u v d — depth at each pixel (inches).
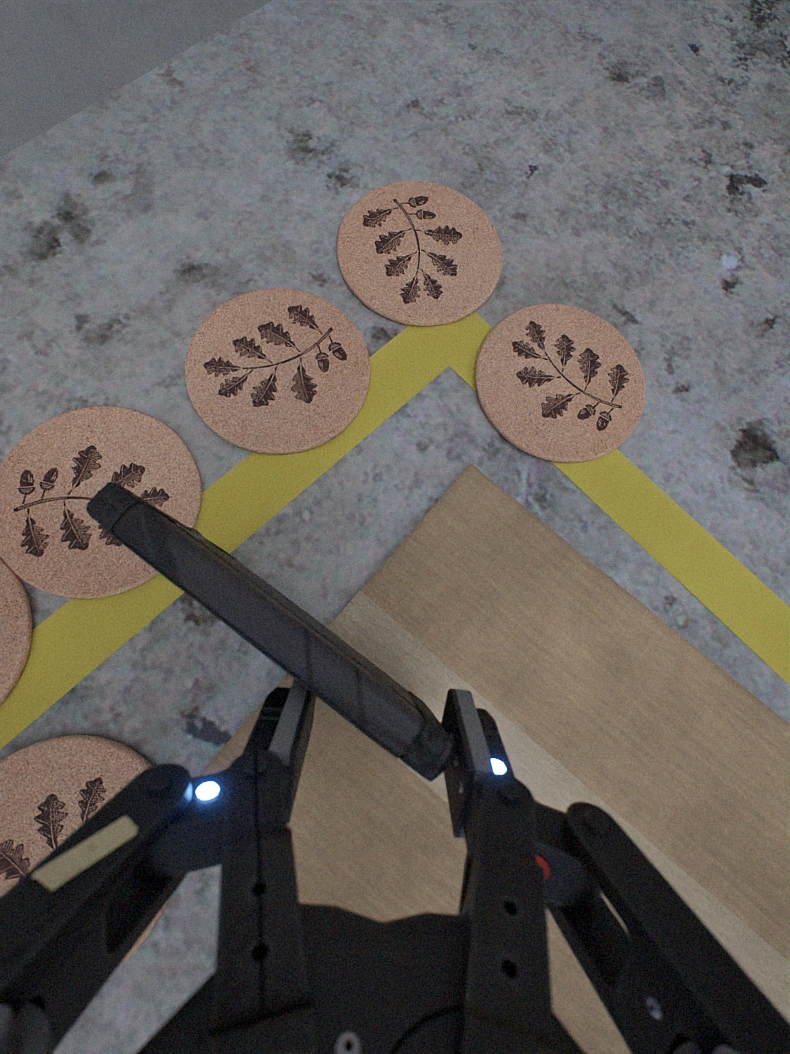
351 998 2.55
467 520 9.18
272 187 10.66
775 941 8.04
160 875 3.65
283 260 10.28
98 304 9.70
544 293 10.65
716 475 10.03
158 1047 2.27
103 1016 7.21
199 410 9.18
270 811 3.57
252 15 11.68
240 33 11.53
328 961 2.70
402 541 8.99
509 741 8.37
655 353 10.55
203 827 3.66
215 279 10.04
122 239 10.07
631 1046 3.19
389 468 9.46
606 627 8.96
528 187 11.25
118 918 3.38
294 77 11.38
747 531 9.81
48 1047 2.37
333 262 10.37
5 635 8.04
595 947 3.66
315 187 10.75
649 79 12.33
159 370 9.50
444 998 2.61
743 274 11.22
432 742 4.72
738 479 10.05
